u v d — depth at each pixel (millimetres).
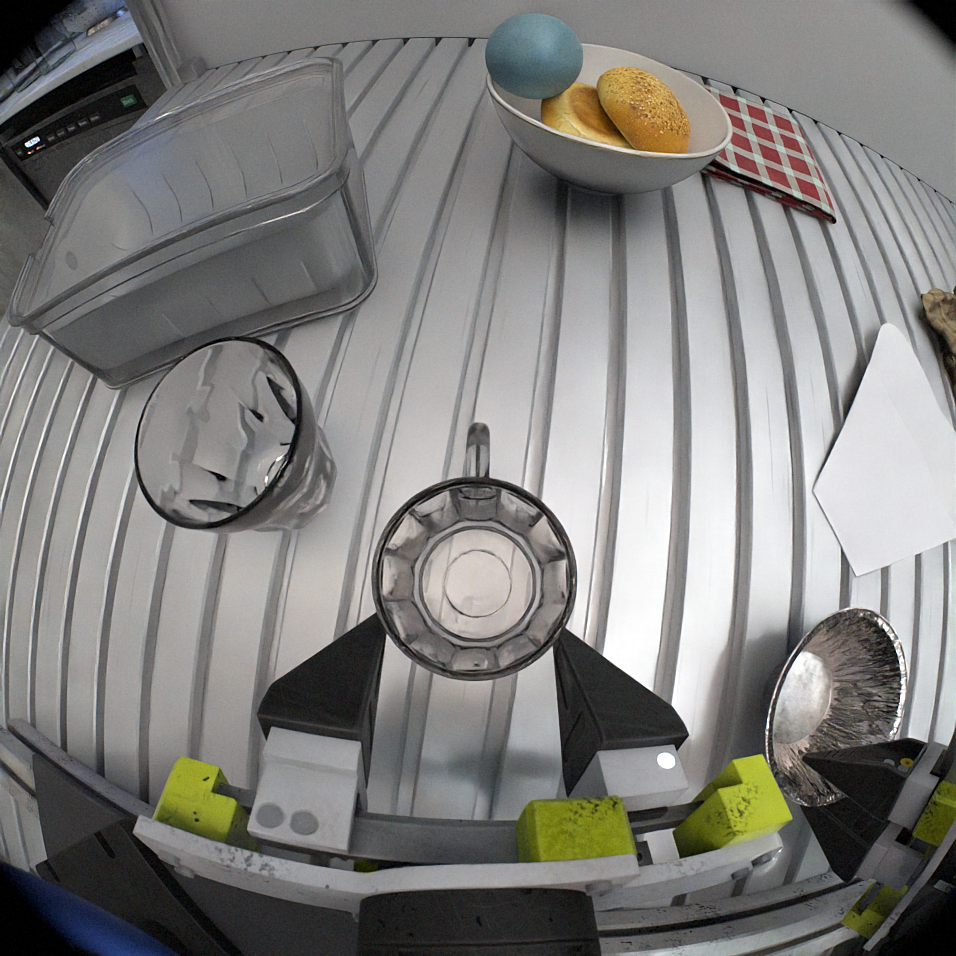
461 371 235
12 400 235
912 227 301
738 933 121
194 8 267
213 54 345
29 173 552
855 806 129
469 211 268
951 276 286
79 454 221
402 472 220
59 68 346
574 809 79
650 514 216
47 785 123
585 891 68
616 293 265
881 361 232
